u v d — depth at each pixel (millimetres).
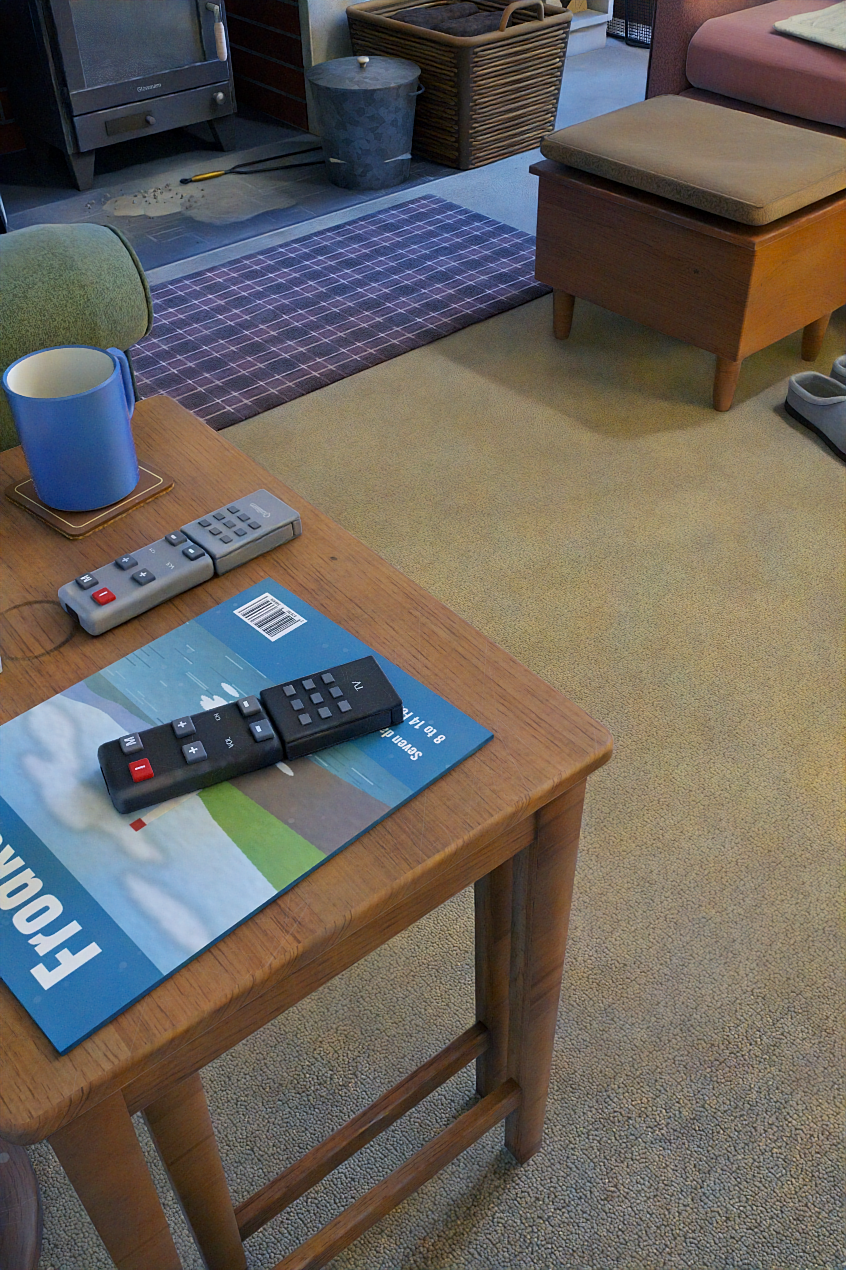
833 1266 919
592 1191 968
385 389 1999
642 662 1458
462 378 2022
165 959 561
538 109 2830
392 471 1804
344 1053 1067
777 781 1304
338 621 755
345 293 2282
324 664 718
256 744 642
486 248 2430
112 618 747
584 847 1240
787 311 1837
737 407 1924
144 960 561
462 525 1691
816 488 1740
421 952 1147
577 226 1928
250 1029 602
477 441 1864
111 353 832
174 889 592
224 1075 1054
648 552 1631
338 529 833
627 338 2119
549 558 1626
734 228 1704
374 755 659
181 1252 939
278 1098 1036
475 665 720
